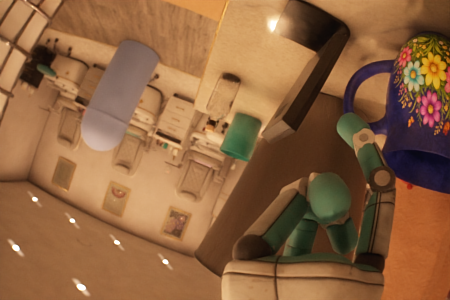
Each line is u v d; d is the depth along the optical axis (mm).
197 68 2386
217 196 5242
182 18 1602
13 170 3850
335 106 347
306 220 158
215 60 397
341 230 151
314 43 250
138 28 1921
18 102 3383
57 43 2822
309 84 190
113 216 4861
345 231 150
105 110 2114
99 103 2111
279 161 356
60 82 3216
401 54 157
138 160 4495
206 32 1696
